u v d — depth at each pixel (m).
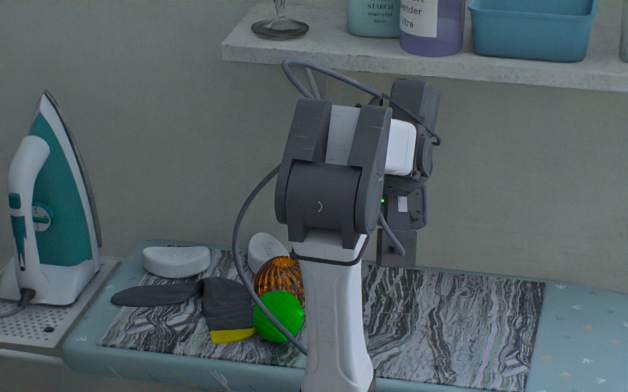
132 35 2.390
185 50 2.381
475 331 2.204
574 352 2.160
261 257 2.340
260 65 2.365
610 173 2.313
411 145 1.819
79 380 2.625
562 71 2.076
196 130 2.423
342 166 1.626
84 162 2.482
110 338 2.180
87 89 2.436
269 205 2.442
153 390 2.602
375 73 2.332
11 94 2.466
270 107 2.385
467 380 2.086
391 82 2.332
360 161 1.614
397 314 2.246
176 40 2.378
